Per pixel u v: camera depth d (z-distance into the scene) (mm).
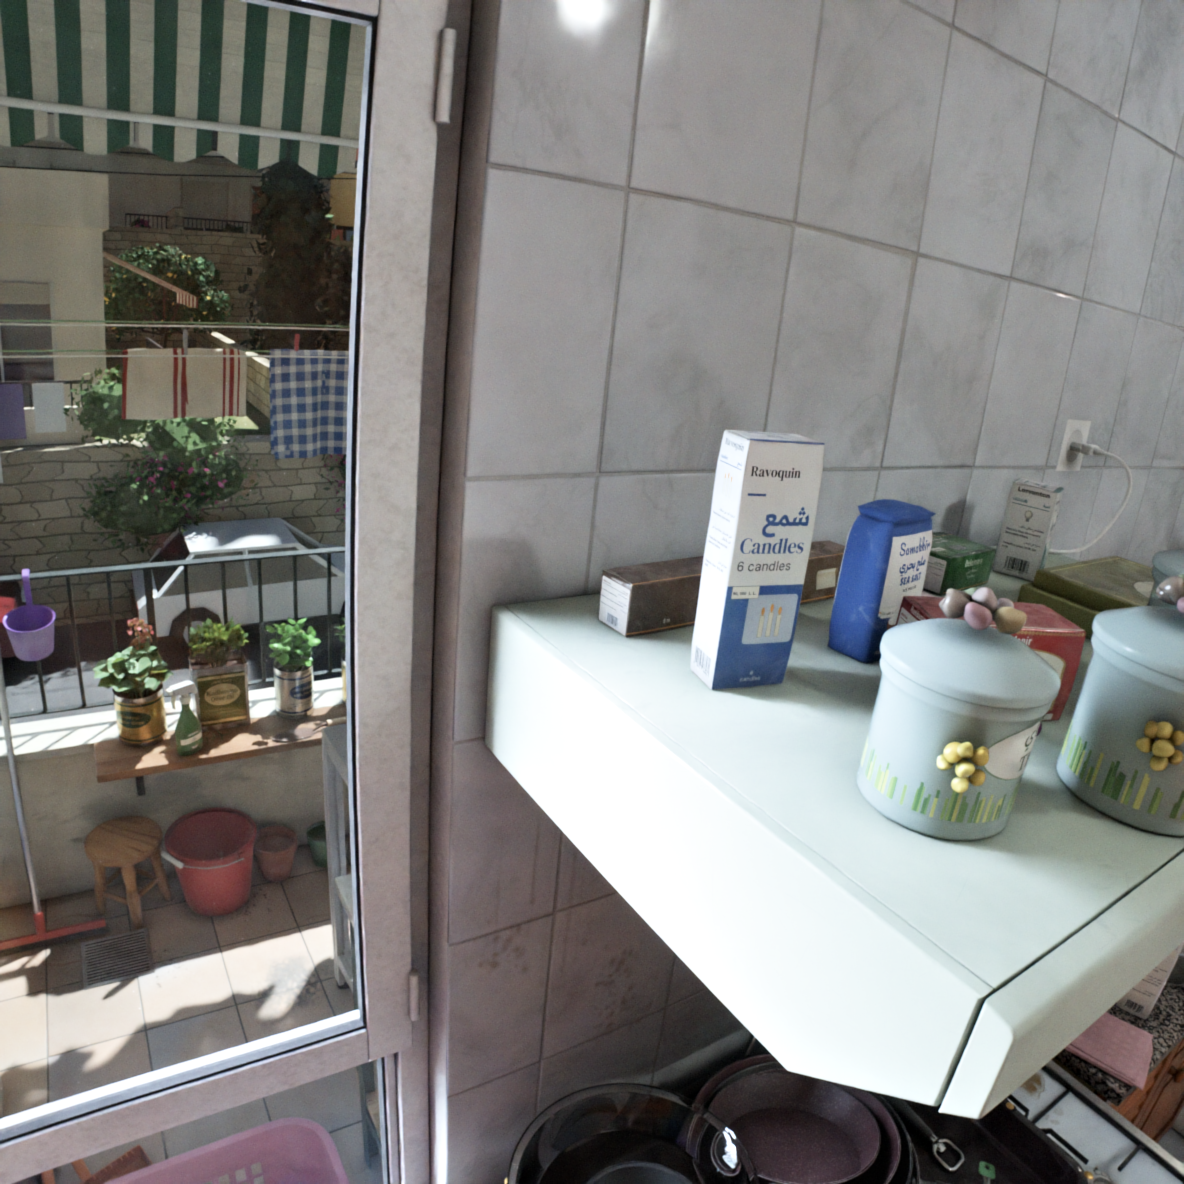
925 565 720
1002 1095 363
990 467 1122
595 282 704
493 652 759
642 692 621
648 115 675
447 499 739
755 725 589
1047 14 898
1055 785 543
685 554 862
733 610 615
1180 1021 1337
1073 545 1335
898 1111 1085
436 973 915
